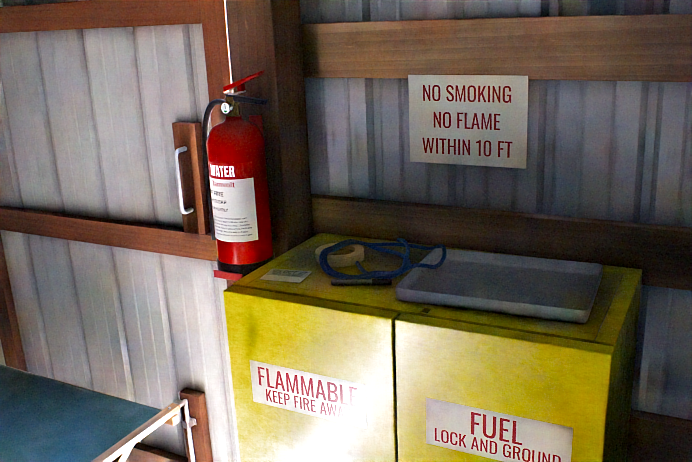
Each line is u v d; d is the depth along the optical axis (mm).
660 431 1797
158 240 2506
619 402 1537
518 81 1717
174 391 2752
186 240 2447
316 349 1629
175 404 2546
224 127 1795
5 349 3107
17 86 2674
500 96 1746
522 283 1648
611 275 1677
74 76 2527
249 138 1795
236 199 1818
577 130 1726
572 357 1356
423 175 1941
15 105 2707
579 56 1641
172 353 2712
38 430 2480
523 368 1409
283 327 1655
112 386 2901
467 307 1527
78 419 2531
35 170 2755
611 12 1619
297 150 1983
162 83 2357
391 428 1595
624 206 1724
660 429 1795
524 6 1701
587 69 1641
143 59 2365
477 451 1509
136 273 2656
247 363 1737
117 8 2308
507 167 1788
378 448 1627
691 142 1617
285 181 1945
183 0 2184
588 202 1761
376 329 1540
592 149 1722
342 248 1902
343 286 1689
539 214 1818
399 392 1559
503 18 1695
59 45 2519
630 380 1718
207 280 2505
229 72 2180
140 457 2886
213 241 2393
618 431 1588
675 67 1556
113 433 2440
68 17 2414
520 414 1440
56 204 2754
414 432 1570
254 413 1773
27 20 2505
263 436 1781
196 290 2541
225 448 2700
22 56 2617
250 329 1702
